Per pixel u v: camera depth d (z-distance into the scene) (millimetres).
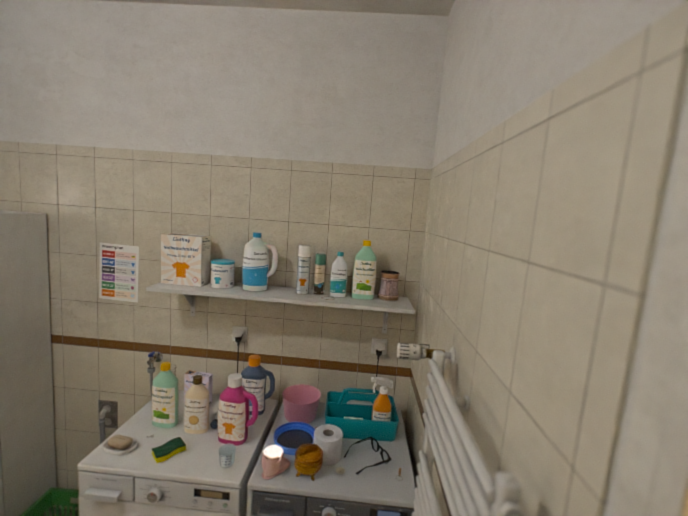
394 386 1799
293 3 1563
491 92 922
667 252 339
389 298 1620
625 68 425
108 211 1773
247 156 1705
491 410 741
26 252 1693
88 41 1681
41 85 1721
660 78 371
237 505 1229
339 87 1639
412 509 1193
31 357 1763
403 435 1549
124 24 1661
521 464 598
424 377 1437
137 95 1699
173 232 1767
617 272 411
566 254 516
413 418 1606
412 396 1675
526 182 662
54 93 1722
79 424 1936
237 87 1667
